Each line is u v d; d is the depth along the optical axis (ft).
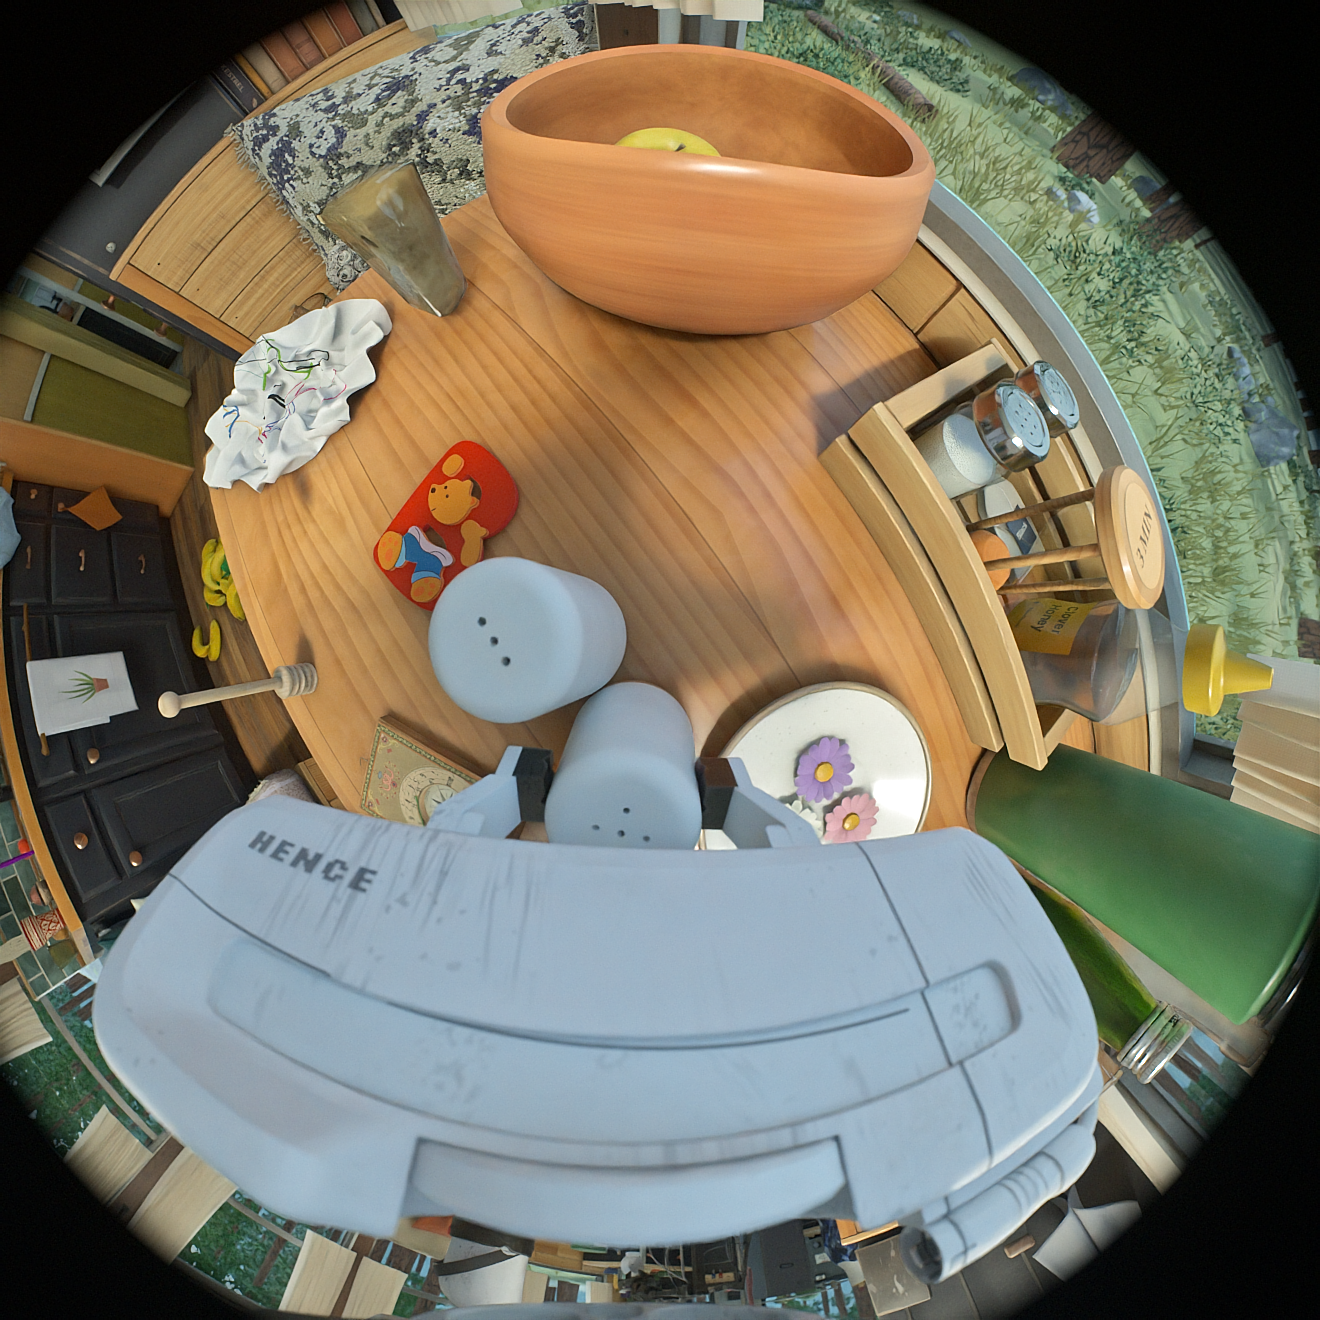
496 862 0.219
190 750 2.604
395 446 0.612
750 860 0.234
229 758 3.056
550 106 0.185
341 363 0.576
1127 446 0.261
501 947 0.169
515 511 0.615
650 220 0.235
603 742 0.355
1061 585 0.338
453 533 0.611
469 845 0.230
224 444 0.599
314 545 0.646
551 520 0.617
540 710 0.328
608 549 0.617
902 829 0.597
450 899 0.190
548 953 0.169
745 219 0.214
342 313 0.485
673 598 0.621
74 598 1.409
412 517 0.611
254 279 0.709
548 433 0.597
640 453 0.594
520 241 0.320
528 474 0.608
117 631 1.984
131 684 2.054
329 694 0.682
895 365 0.528
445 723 0.671
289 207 0.458
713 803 0.358
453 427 0.603
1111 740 0.523
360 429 0.610
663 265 0.295
